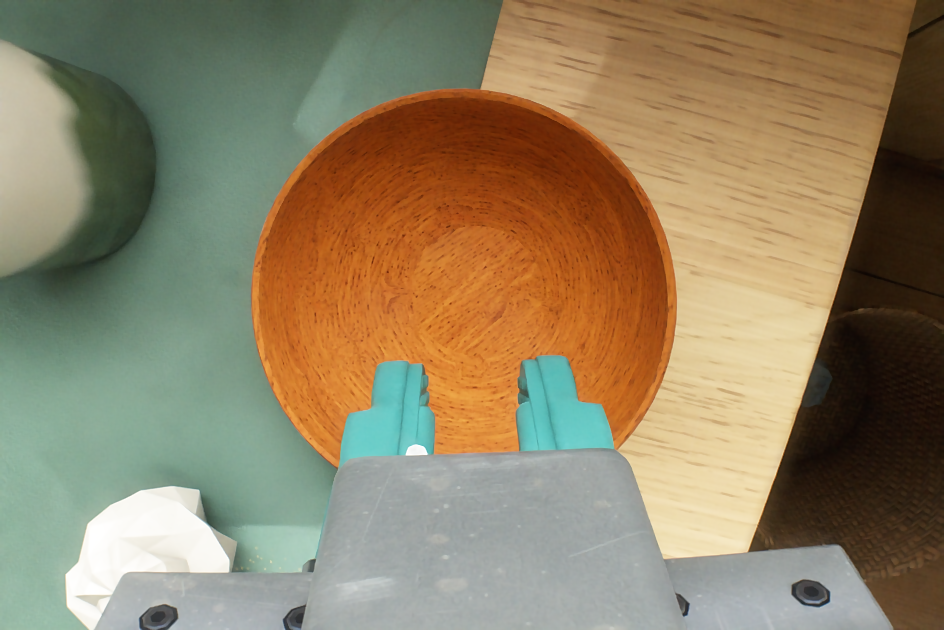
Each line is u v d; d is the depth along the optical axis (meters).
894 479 0.801
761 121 0.247
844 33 0.240
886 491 0.796
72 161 0.224
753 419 0.258
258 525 0.289
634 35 0.250
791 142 0.247
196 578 0.095
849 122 0.243
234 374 0.283
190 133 0.276
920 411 0.800
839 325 0.927
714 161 0.251
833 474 0.887
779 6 0.242
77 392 0.294
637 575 0.064
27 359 0.296
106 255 0.283
